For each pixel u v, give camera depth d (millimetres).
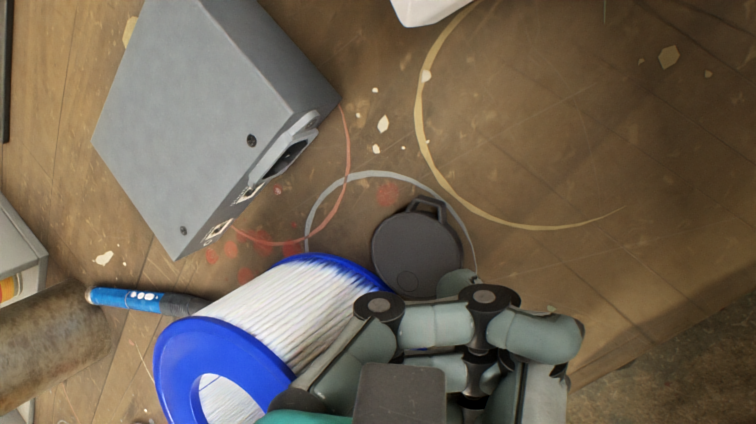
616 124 137
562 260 163
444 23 162
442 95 173
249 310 203
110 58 307
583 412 978
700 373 795
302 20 202
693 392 812
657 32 122
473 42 158
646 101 129
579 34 135
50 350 422
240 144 208
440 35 165
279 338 189
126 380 473
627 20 126
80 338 439
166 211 264
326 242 239
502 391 126
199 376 222
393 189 202
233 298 219
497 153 166
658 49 123
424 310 134
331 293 212
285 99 185
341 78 200
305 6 198
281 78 191
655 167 133
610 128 138
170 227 267
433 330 133
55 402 680
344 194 221
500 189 170
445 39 164
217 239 294
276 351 185
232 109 203
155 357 242
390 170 200
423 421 74
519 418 116
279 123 189
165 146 244
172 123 234
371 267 225
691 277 136
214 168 225
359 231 222
